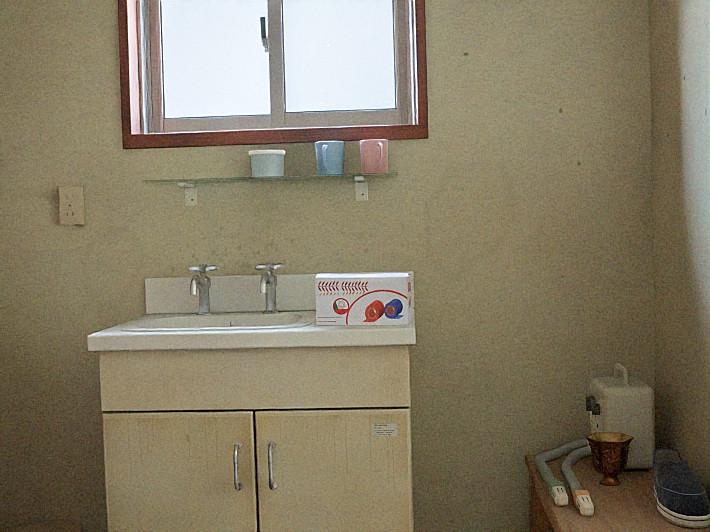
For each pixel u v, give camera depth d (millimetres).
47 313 2381
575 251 2303
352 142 2320
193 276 2190
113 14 2338
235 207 2343
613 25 2274
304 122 2387
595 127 2287
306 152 2327
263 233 2342
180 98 2441
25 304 2383
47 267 2376
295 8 2385
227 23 2426
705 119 1858
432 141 2310
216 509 1936
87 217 2364
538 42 2285
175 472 1937
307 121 2387
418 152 2313
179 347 1899
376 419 1909
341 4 2379
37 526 2366
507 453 2334
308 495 1924
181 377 1928
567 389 2319
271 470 1892
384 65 2380
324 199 2330
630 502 1869
